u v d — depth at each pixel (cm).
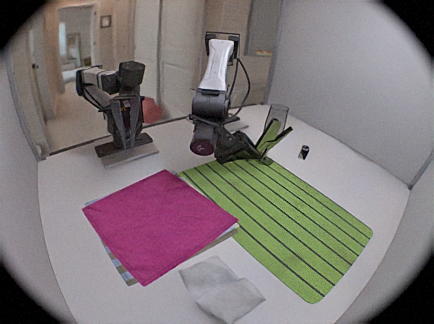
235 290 30.0
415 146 57.5
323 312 27.5
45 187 50.2
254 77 161.2
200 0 124.5
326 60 77.3
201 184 58.5
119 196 51.7
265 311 29.3
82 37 532.8
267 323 26.8
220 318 26.0
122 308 27.2
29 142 53.0
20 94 115.2
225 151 57.5
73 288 28.1
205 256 40.2
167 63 201.6
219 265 36.4
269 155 73.6
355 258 38.3
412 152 59.3
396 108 60.1
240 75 152.0
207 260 36.9
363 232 45.1
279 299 31.5
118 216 46.2
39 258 27.4
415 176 59.6
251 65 151.3
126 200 50.8
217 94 50.7
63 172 56.8
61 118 245.5
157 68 216.9
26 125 49.4
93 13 284.0
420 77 45.6
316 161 72.8
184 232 44.8
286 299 31.4
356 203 55.1
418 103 50.8
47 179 53.1
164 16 171.5
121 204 49.5
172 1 150.8
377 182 64.3
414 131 56.2
